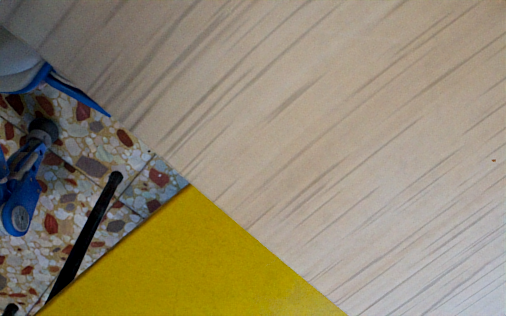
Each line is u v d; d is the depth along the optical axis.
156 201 0.866
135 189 0.839
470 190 0.157
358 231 0.158
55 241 0.863
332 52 0.119
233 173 0.135
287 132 0.131
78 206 0.830
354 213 0.153
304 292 0.519
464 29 0.122
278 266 0.489
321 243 0.158
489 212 0.164
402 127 0.137
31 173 0.630
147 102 0.116
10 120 0.704
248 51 0.114
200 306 0.500
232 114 0.124
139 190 0.843
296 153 0.136
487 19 0.121
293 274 0.500
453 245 0.170
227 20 0.108
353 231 0.158
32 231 0.837
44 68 0.463
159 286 0.471
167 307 0.491
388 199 0.153
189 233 0.441
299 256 0.159
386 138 0.139
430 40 0.122
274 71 0.119
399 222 0.159
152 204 0.868
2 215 0.573
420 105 0.134
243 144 0.130
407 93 0.131
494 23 0.122
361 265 0.167
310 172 0.141
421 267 0.174
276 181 0.140
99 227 0.869
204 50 0.111
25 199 0.615
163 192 0.858
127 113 0.116
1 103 0.685
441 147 0.144
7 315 0.902
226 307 0.509
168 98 0.116
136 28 0.103
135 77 0.111
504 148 0.149
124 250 0.435
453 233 0.167
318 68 0.121
